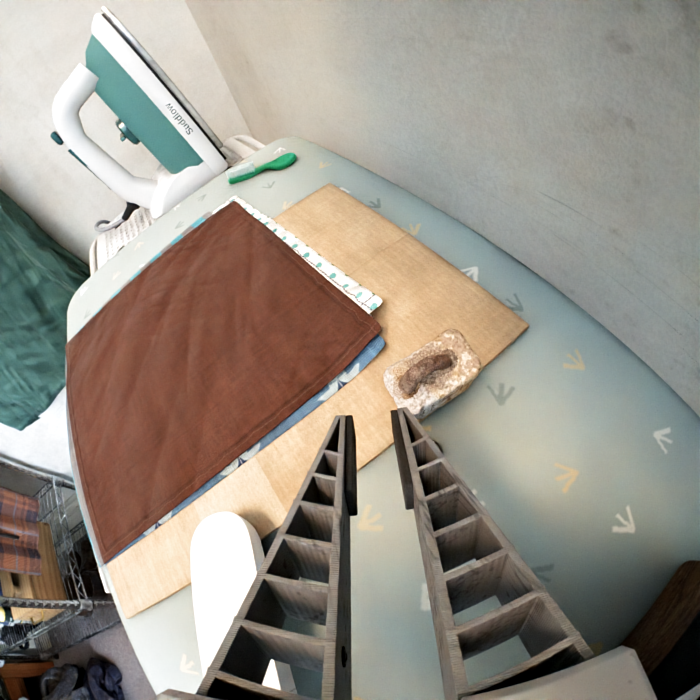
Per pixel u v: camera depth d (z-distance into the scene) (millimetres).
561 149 150
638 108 97
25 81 302
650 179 115
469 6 123
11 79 282
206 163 384
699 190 94
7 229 378
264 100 447
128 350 246
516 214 218
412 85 208
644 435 134
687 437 124
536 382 165
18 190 411
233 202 317
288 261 244
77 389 243
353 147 346
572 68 110
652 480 122
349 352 190
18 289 457
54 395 624
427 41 165
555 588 115
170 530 169
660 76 77
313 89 318
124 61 257
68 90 245
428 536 55
